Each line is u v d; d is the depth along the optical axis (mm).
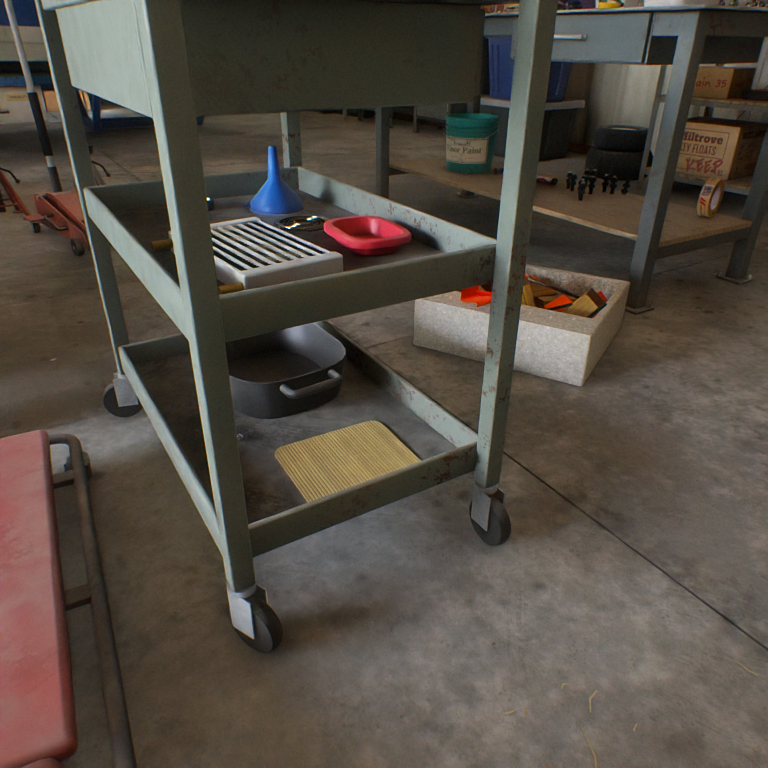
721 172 3286
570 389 1562
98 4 720
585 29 1893
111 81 764
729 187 3201
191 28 625
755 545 1084
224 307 691
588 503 1179
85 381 1583
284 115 1329
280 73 688
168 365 1360
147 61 541
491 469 1017
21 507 990
